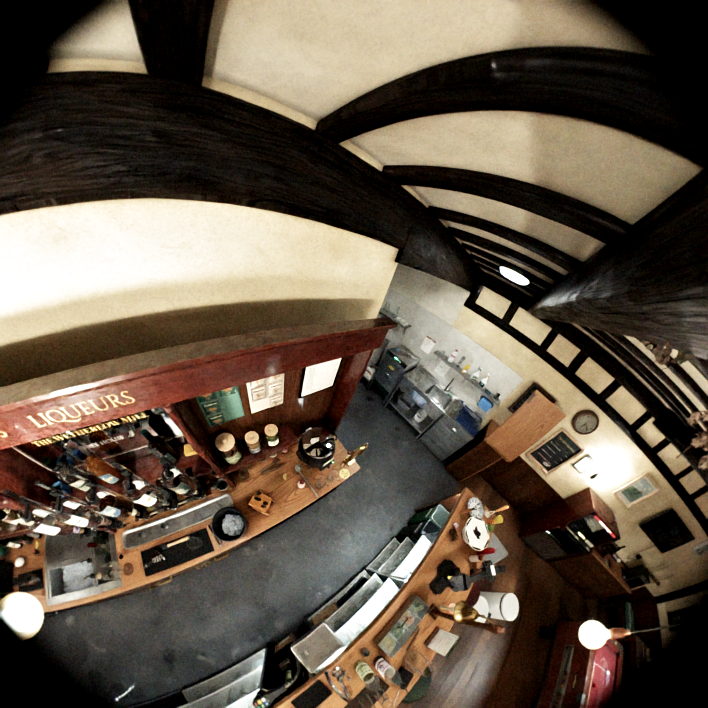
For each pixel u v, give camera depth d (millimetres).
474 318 2444
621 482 799
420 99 153
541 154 153
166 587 570
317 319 895
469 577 546
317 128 323
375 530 1710
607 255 199
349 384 1301
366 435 2901
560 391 1604
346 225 630
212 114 174
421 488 2303
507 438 1824
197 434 608
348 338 796
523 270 1005
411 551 1112
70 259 150
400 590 687
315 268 703
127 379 268
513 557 1379
